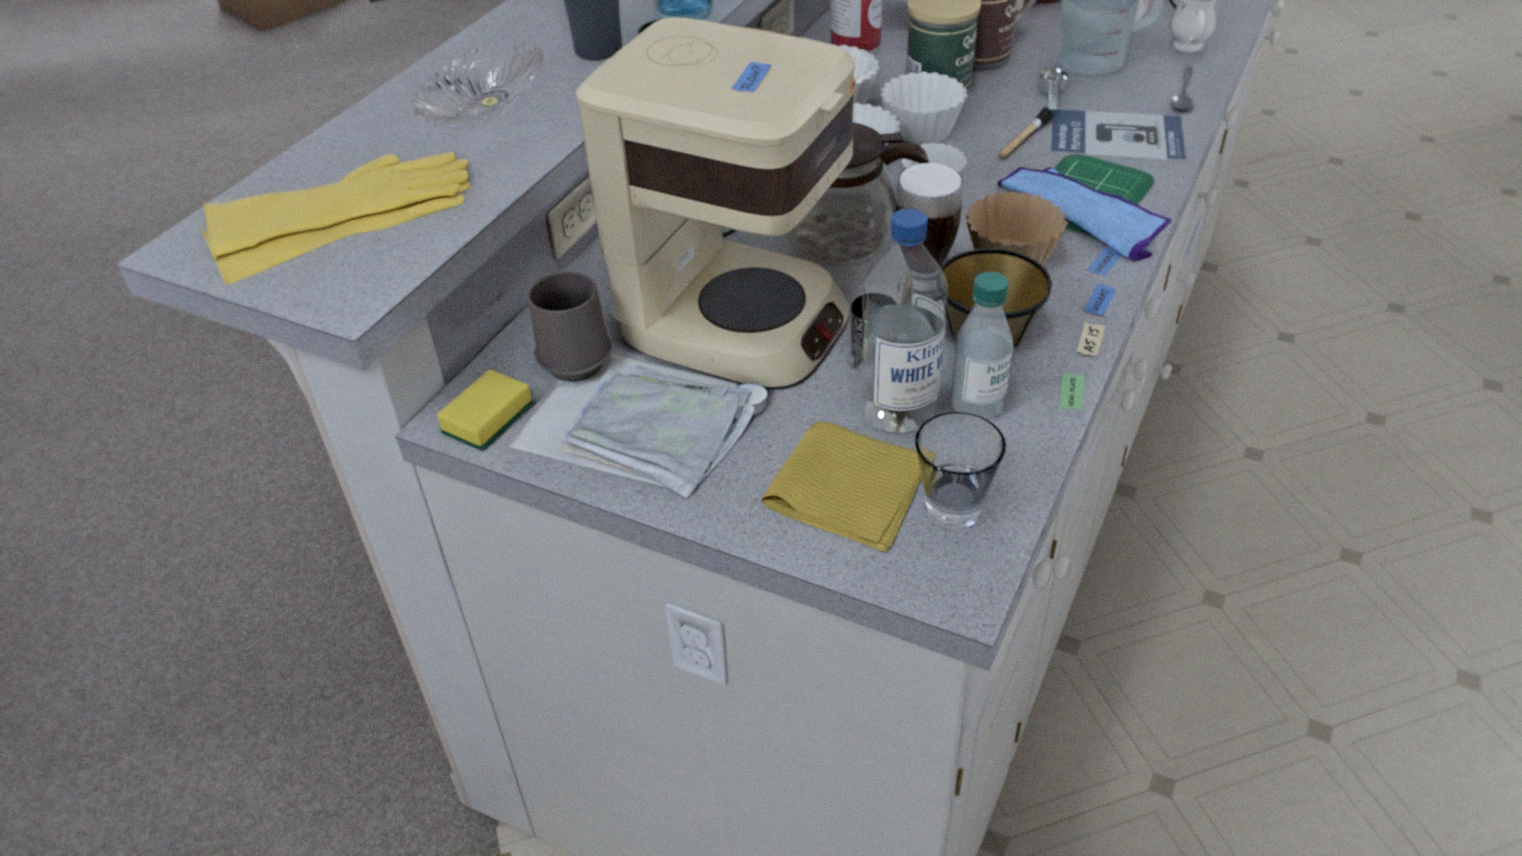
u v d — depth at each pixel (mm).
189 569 2425
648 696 1480
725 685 1379
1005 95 1844
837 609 1162
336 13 4384
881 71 1919
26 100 3967
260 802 2032
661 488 1254
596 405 1318
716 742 1476
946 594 1135
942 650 1128
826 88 1196
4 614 2359
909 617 1119
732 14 1725
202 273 1286
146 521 2529
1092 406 1320
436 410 1359
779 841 1570
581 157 1470
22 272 3230
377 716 2148
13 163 3664
